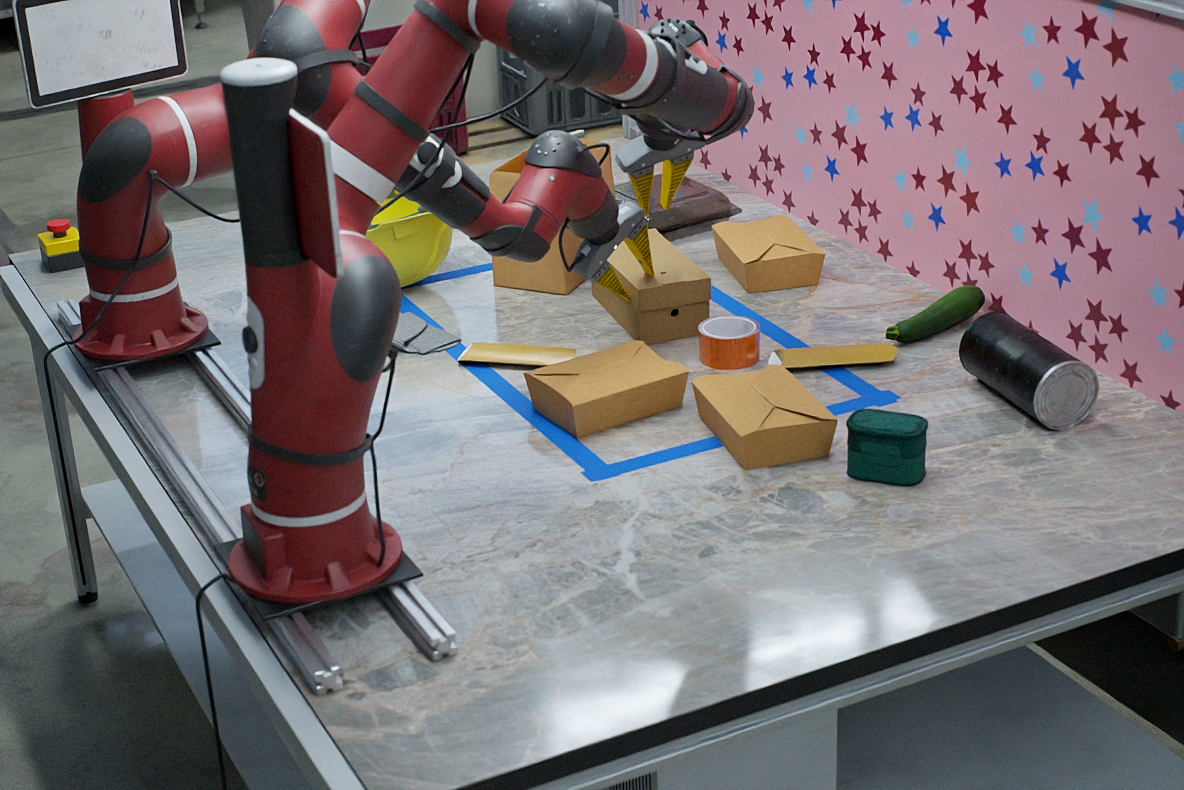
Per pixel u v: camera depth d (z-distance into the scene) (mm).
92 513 3574
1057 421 2595
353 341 2132
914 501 2434
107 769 3216
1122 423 2611
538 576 2304
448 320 3068
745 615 2200
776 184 3484
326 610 2255
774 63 3394
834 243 3308
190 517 2487
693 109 2437
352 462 2198
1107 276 2706
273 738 2872
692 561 2320
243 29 8073
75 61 2745
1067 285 2791
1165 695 3267
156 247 2879
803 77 3317
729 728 2090
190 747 3263
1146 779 2679
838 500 2446
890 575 2267
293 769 2797
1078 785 2674
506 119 6143
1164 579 2315
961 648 2198
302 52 2440
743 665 2104
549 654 2144
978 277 2985
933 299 3052
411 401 2788
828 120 3276
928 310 2907
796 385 2631
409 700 2072
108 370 2869
